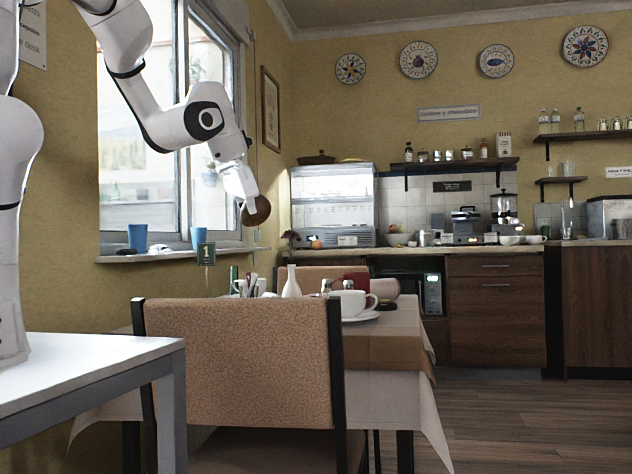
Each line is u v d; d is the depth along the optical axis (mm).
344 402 886
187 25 2232
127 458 1113
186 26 2221
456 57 3869
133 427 1114
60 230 1334
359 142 3988
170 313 905
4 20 734
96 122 1502
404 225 3907
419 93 3913
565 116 3722
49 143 1303
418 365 975
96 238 1485
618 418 2479
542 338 3079
